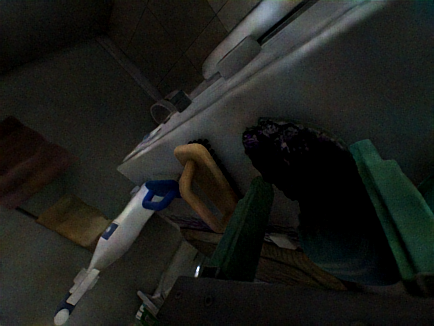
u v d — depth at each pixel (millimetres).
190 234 420
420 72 90
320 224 184
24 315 822
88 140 1137
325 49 99
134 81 1432
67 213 929
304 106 128
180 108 290
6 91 942
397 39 85
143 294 1014
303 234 180
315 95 119
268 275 322
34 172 891
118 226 322
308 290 53
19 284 832
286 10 273
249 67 168
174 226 1255
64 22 983
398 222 63
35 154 905
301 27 139
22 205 892
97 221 1017
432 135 107
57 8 881
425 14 77
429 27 79
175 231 1385
